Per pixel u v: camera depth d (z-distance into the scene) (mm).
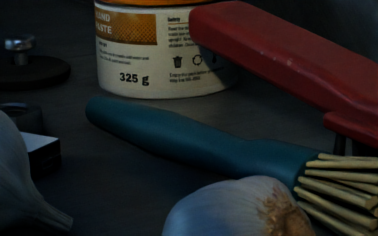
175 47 582
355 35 580
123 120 506
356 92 434
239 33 507
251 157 418
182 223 300
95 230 407
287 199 311
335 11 593
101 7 597
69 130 539
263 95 597
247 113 562
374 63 464
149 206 431
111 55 598
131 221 415
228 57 519
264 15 532
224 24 520
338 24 593
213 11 537
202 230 294
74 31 791
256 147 420
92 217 420
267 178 319
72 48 733
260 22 519
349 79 445
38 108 522
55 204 435
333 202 399
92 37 768
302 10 622
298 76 464
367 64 462
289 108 569
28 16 859
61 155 499
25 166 383
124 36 587
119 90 600
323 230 401
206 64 592
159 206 431
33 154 460
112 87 604
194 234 294
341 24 590
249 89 610
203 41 538
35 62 644
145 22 579
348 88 438
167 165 481
